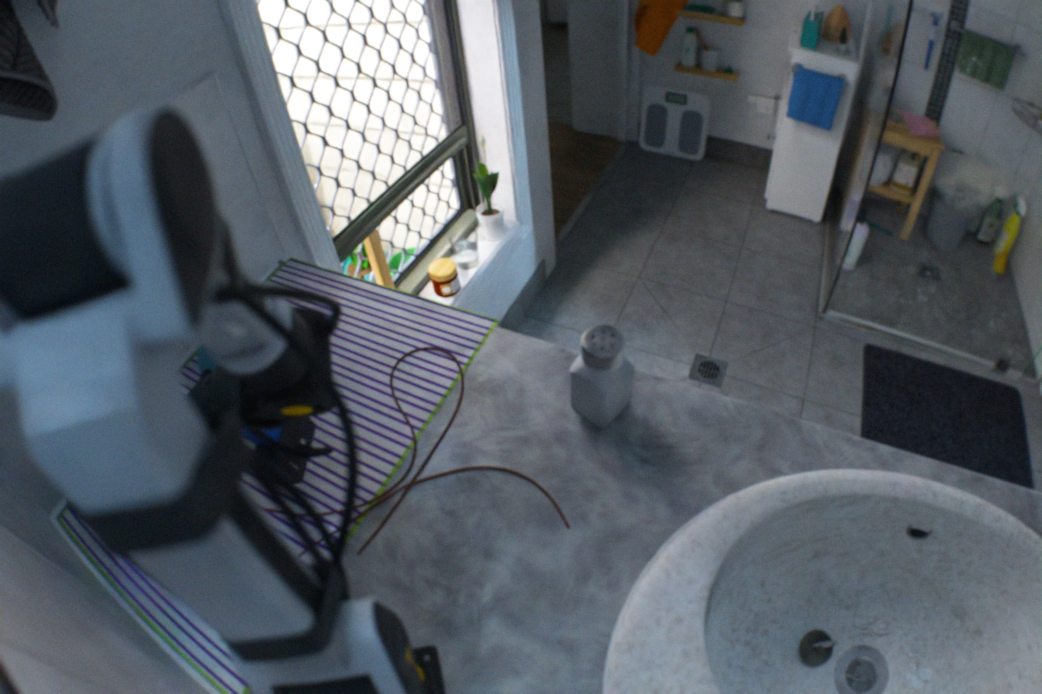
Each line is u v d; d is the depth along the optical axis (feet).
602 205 7.030
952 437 4.225
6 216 0.435
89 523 0.501
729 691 1.428
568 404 1.902
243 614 0.684
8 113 1.207
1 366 0.465
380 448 1.835
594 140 8.242
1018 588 1.268
